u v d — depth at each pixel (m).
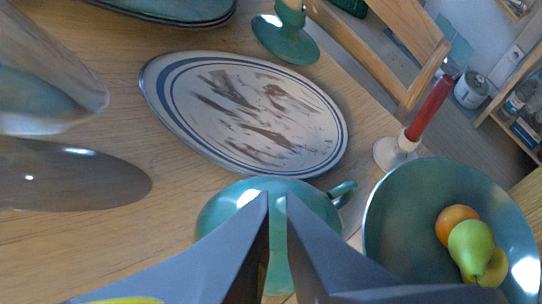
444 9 1.924
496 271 0.485
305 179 0.436
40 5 0.411
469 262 0.411
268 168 0.417
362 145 0.536
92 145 0.371
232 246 0.075
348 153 0.516
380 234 0.454
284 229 0.310
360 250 0.464
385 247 0.460
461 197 0.569
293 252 0.095
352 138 0.531
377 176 0.529
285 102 0.473
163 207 0.369
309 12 0.695
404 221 0.500
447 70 1.918
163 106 0.388
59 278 0.329
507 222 0.582
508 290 0.543
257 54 0.498
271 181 0.329
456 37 1.813
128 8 0.405
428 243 0.523
